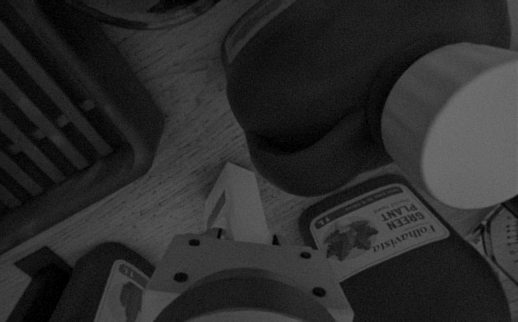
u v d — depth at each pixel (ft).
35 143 0.894
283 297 0.357
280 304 0.343
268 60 0.454
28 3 0.603
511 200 0.872
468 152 0.271
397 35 0.351
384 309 0.784
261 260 0.585
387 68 0.336
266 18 0.610
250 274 0.424
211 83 0.956
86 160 0.929
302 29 0.442
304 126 0.410
